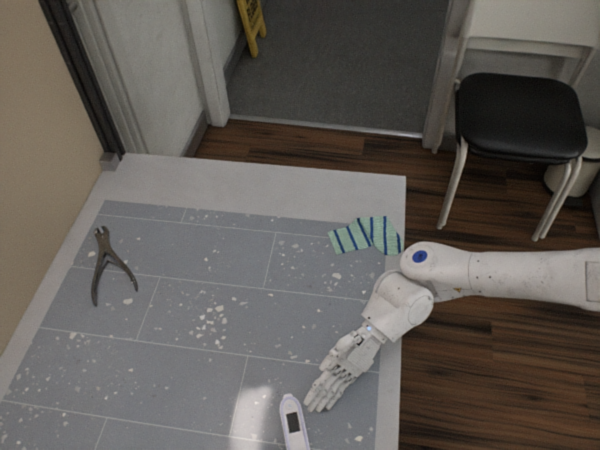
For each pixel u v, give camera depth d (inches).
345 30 124.27
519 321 73.10
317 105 105.85
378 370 39.78
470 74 76.46
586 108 84.10
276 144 98.53
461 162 69.97
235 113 104.91
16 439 37.03
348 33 123.36
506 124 67.33
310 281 45.19
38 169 44.00
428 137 94.57
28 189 42.92
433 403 65.96
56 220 47.39
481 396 66.35
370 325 36.63
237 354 40.95
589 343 70.58
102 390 39.30
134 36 69.93
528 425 63.79
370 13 129.19
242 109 105.68
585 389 66.46
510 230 83.68
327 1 133.71
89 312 43.75
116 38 64.30
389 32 123.20
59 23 42.97
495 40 73.99
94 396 39.01
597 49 69.40
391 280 37.41
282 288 44.81
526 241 82.16
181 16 84.30
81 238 49.01
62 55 45.57
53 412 38.27
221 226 49.47
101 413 38.15
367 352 36.76
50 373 40.28
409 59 115.68
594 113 84.53
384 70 113.18
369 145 97.65
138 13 70.17
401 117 102.70
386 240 47.68
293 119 103.17
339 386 37.58
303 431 36.10
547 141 65.95
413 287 36.30
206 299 44.30
